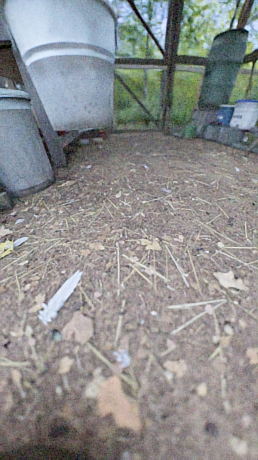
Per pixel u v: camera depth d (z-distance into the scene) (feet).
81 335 0.706
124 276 0.987
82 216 1.570
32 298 0.873
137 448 0.414
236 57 4.136
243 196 1.852
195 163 3.072
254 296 0.831
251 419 0.445
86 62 0.676
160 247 1.185
